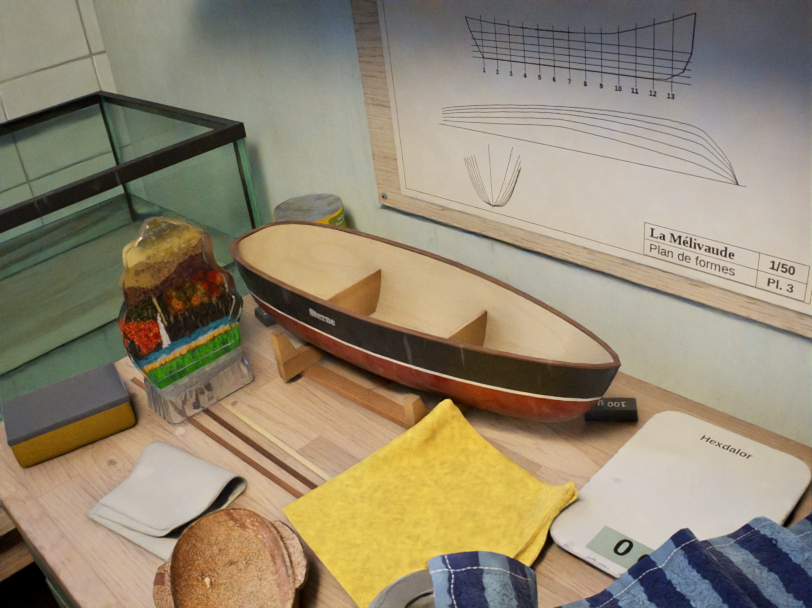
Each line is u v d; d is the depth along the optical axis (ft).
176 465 2.068
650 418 2.027
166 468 2.079
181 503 1.972
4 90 3.611
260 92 3.053
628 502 1.781
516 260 2.437
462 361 1.924
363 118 2.672
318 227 2.615
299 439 2.214
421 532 1.814
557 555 1.748
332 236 2.598
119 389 2.322
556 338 1.998
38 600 4.272
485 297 2.202
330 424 2.257
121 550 1.907
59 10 3.677
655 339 2.170
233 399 2.416
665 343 2.150
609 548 1.670
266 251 2.672
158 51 3.507
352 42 2.543
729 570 1.496
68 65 3.792
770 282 1.797
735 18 1.590
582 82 1.940
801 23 1.495
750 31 1.579
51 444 2.223
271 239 2.674
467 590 1.178
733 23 1.598
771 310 1.833
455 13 2.136
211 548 1.832
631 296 2.168
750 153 1.699
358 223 2.958
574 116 2.004
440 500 1.903
